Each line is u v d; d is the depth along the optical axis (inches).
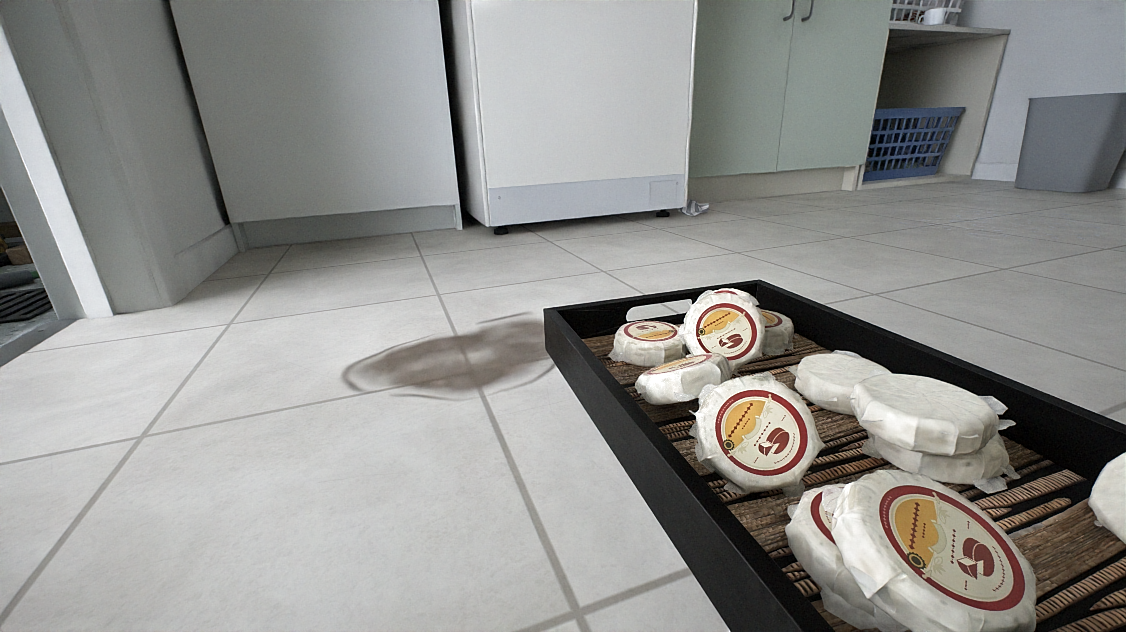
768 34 57.74
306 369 21.72
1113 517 10.34
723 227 48.80
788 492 12.62
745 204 62.66
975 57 75.98
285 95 43.28
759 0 55.95
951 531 8.68
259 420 17.82
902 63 86.43
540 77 44.92
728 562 9.36
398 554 11.79
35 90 25.72
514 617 10.13
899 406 12.56
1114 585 9.77
